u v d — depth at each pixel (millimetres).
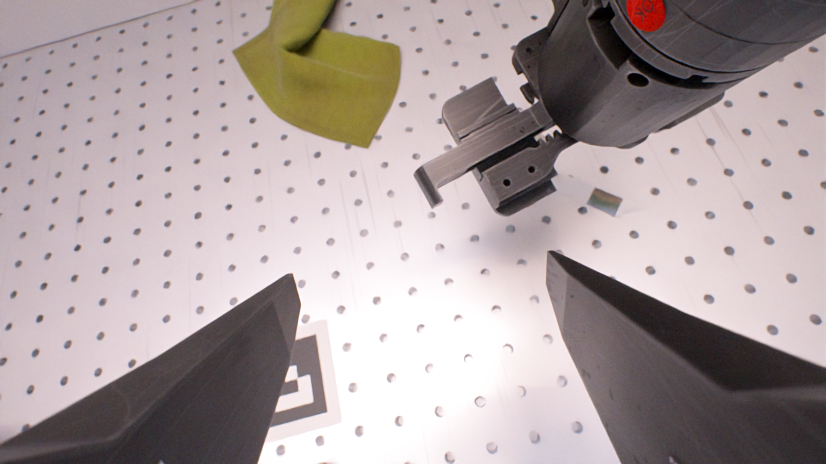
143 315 305
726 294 258
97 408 60
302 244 309
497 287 279
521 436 245
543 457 240
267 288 99
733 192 281
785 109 297
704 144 296
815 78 303
